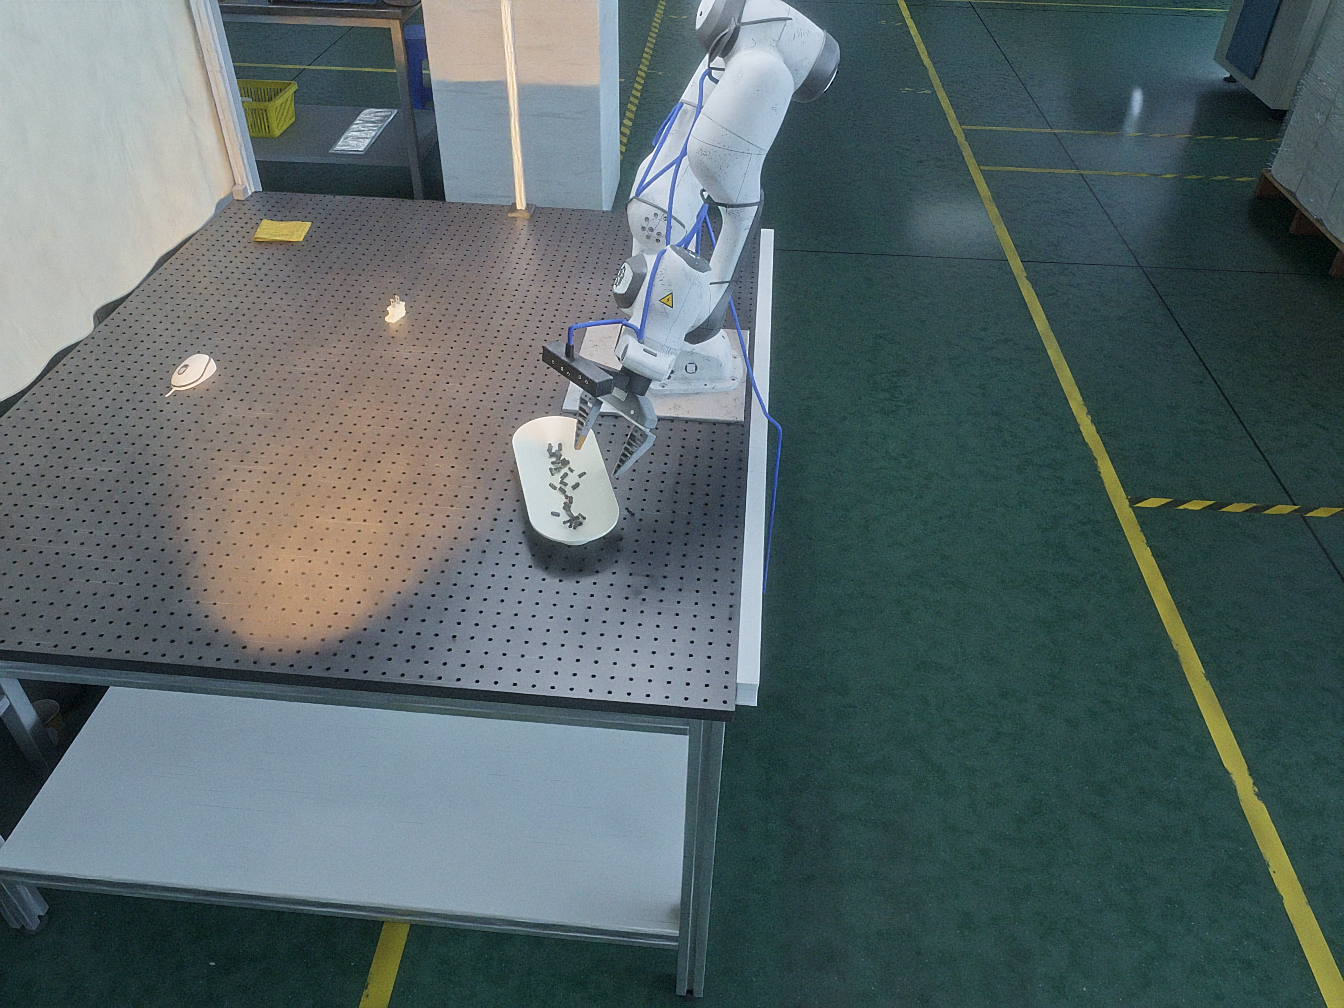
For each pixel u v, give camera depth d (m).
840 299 3.934
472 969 1.884
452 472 1.703
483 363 1.974
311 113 4.849
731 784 2.208
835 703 2.388
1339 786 2.235
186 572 1.504
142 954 1.894
